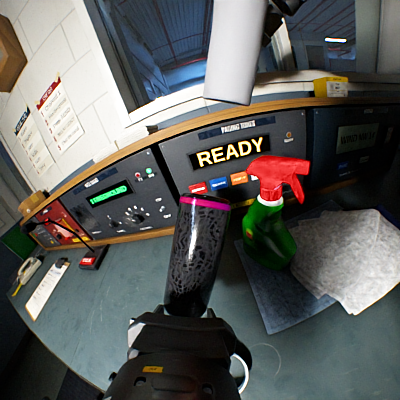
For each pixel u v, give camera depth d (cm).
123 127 44.8
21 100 29.3
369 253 10.8
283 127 24.8
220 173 32.5
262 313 17.4
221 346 7.3
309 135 26.4
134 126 45.9
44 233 54.4
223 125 25.9
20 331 50.3
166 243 41.6
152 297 27.0
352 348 6.2
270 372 9.1
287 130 25.0
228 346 8.9
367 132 19.8
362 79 21.7
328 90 22.0
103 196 36.8
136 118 43.0
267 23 10.2
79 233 49.6
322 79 21.4
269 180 15.3
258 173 16.2
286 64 33.3
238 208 38.6
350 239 14.2
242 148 28.3
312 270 17.4
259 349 12.7
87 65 28.8
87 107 39.4
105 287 32.1
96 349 16.2
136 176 33.2
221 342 7.8
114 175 33.1
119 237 47.8
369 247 11.1
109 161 29.8
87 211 41.1
